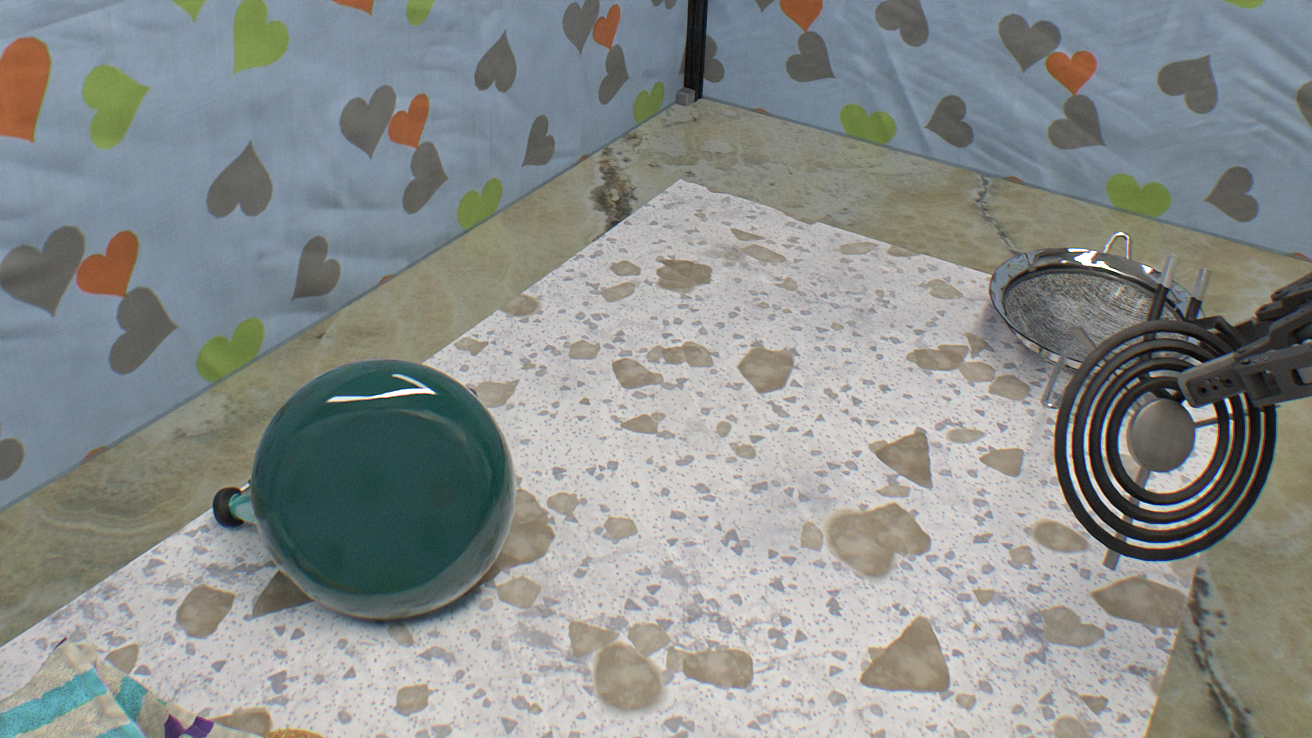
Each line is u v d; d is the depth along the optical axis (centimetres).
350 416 71.3
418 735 65.2
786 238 123.1
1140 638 70.8
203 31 89.2
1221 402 61.9
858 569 78.6
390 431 71.5
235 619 73.1
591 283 114.4
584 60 135.7
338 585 70.8
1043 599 75.0
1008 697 67.2
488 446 72.8
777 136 147.6
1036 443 91.0
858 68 144.1
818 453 90.7
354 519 71.1
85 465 86.8
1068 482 61.4
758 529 82.7
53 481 84.7
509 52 123.2
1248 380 56.5
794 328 107.3
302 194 101.9
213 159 92.6
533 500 85.5
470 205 123.1
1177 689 66.6
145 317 89.8
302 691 67.9
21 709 59.7
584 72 136.3
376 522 71.2
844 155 142.6
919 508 84.4
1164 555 60.3
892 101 142.6
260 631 72.3
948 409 95.7
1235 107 118.3
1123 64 124.6
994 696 67.4
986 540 80.8
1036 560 78.6
